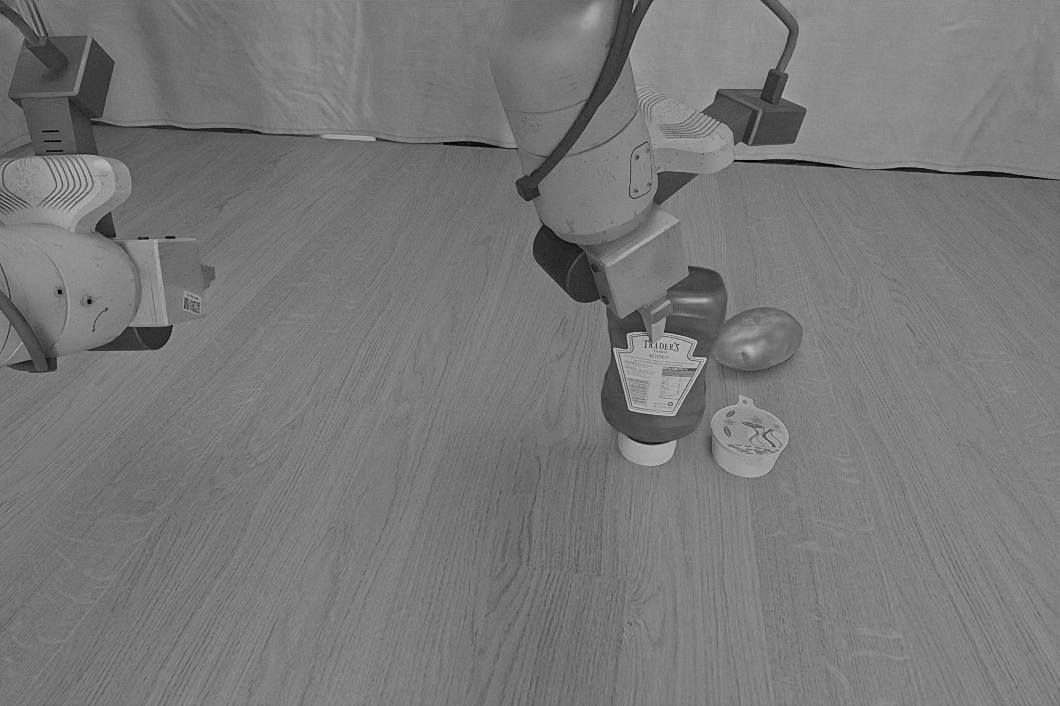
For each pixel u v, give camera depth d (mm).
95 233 387
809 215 943
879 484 532
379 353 676
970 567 469
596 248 391
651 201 396
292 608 444
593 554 479
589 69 312
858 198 991
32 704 393
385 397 620
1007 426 587
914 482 534
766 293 771
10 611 442
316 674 408
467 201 983
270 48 1144
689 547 483
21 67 381
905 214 945
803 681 404
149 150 1162
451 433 581
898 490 527
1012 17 942
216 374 649
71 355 674
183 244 433
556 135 335
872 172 1075
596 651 419
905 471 544
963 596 451
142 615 440
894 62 993
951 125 1042
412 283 790
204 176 1064
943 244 870
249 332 707
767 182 1041
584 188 356
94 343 385
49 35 1211
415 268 820
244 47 1152
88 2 1146
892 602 447
